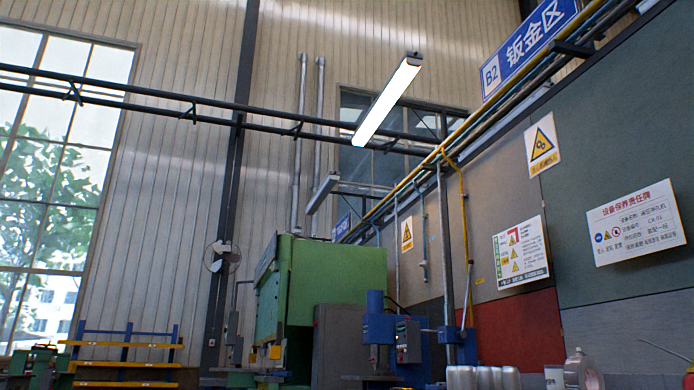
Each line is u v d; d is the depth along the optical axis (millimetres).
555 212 2311
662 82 1820
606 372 1903
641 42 1939
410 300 3846
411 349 2850
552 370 1896
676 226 1613
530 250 2345
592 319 2006
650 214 1716
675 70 1772
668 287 1691
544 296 2311
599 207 1952
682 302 1634
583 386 1276
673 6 1815
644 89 1896
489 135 3956
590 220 1990
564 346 2145
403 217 4217
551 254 2301
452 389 1805
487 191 2929
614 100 2039
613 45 2077
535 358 2318
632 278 1841
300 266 3793
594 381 1334
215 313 8043
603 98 2102
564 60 2335
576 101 2265
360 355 3468
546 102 2483
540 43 2632
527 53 2739
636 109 1922
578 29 2153
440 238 3466
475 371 1864
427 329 3140
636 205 1779
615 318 1894
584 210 2128
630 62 1981
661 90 1820
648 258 1784
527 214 2519
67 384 5641
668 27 1825
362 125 3875
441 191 3369
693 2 1735
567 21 2434
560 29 2480
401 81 3221
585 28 2123
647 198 1736
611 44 2089
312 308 3700
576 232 2159
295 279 3743
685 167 1685
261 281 4983
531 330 2372
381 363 3493
